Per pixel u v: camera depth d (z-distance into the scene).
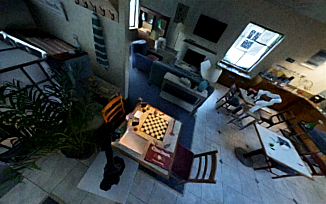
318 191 2.239
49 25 1.820
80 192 1.281
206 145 2.253
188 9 3.833
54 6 1.497
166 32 4.592
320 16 2.597
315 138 2.004
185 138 2.228
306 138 3.166
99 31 1.430
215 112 3.148
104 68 1.962
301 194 2.080
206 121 2.769
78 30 1.636
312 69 3.568
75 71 1.828
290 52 3.521
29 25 1.869
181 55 4.653
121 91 2.212
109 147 0.659
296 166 1.570
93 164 1.030
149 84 3.088
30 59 1.047
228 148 2.361
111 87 2.030
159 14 4.033
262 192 1.894
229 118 2.963
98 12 1.307
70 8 1.448
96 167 1.020
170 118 1.532
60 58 1.546
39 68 1.086
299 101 3.815
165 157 1.098
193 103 2.849
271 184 2.050
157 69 2.552
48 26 1.846
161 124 1.408
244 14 3.393
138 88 2.925
